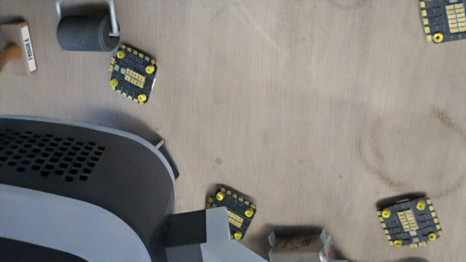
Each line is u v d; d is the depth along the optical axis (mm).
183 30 489
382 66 436
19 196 113
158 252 127
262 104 490
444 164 450
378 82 443
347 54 443
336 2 429
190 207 569
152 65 507
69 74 557
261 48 469
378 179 478
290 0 442
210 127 520
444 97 427
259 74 480
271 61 470
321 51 450
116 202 120
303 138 489
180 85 514
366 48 435
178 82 513
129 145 146
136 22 503
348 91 456
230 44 478
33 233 112
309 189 508
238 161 524
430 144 447
